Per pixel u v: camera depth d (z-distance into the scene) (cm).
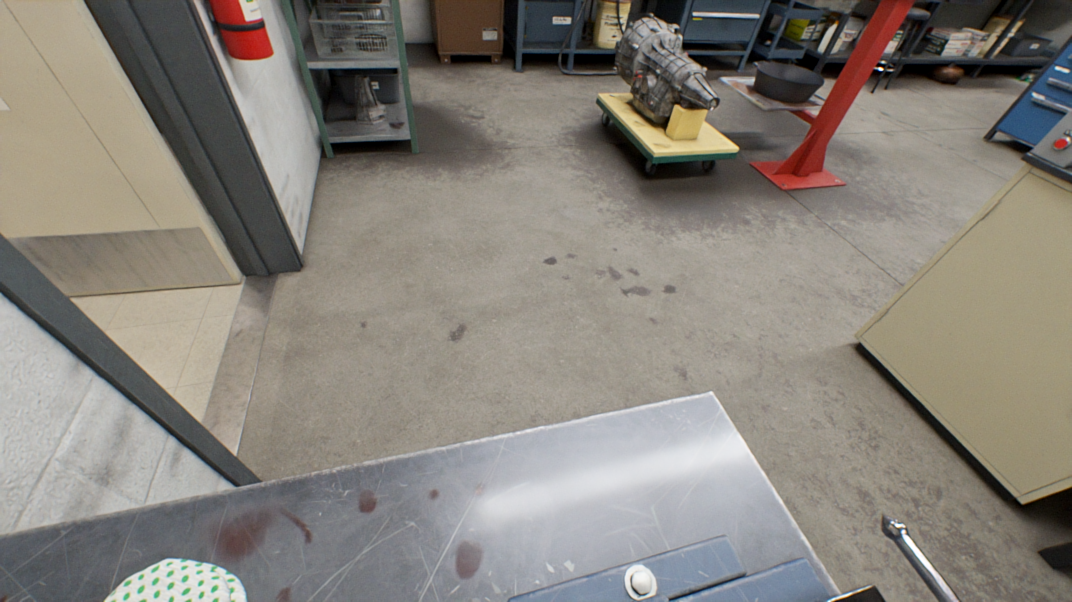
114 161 121.9
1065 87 284.5
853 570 107.6
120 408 67.5
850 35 421.1
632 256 193.5
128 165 123.5
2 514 47.7
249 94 142.8
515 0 355.7
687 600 25.4
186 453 82.7
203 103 120.7
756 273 191.4
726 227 216.4
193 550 26.2
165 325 146.7
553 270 182.5
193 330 146.1
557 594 25.2
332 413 128.0
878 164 285.9
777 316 172.4
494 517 28.9
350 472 30.3
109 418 65.0
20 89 105.2
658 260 192.8
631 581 25.8
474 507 29.3
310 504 28.6
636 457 32.7
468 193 221.4
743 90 269.1
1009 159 310.8
